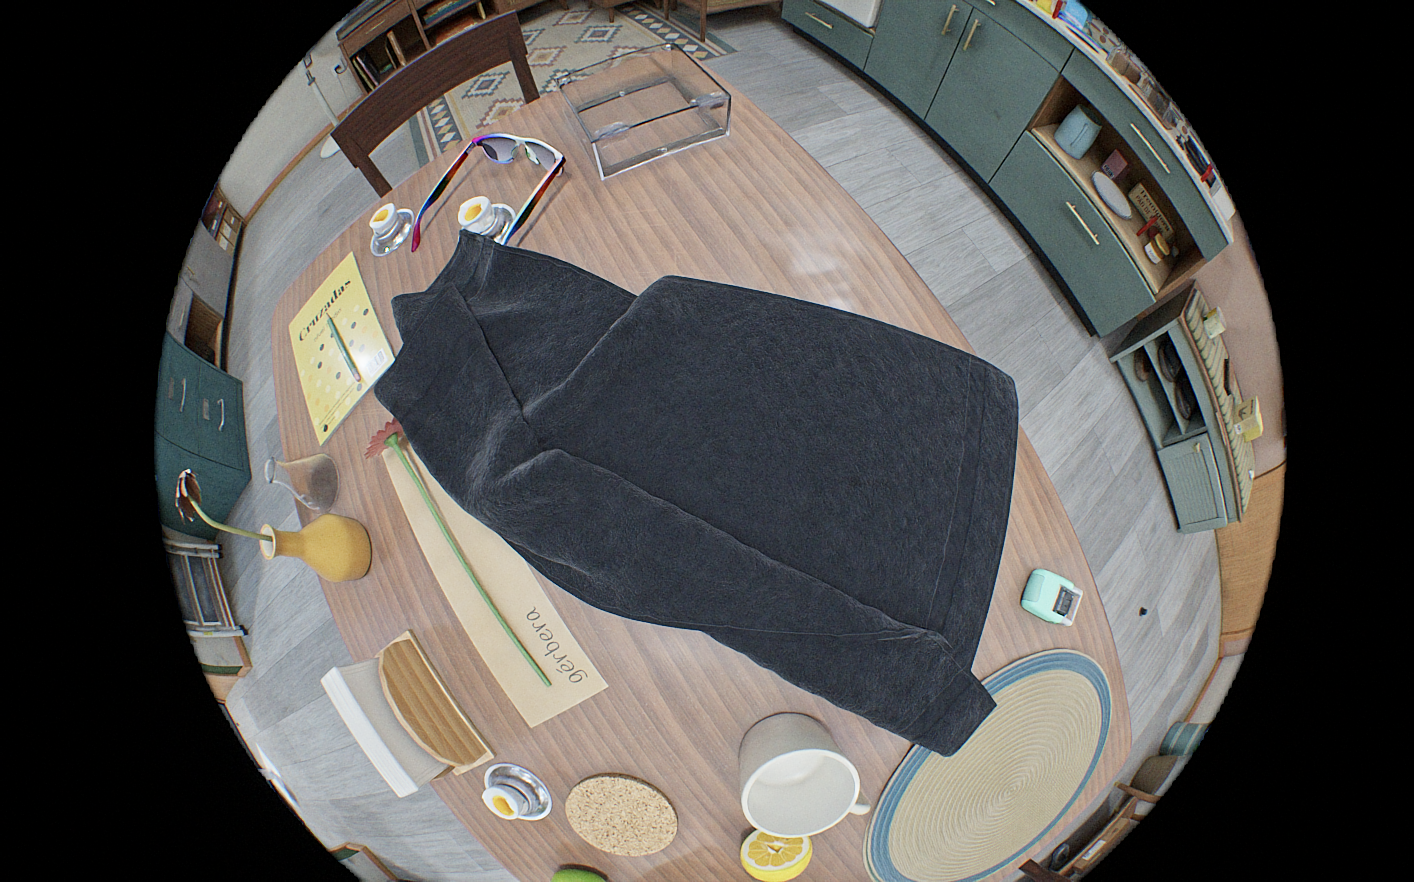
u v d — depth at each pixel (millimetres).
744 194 451
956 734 332
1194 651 1021
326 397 395
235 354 1197
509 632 357
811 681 350
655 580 356
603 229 439
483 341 384
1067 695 347
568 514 367
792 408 403
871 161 1359
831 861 321
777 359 411
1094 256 1016
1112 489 1162
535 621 367
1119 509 1149
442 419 371
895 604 372
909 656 359
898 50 1135
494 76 1457
